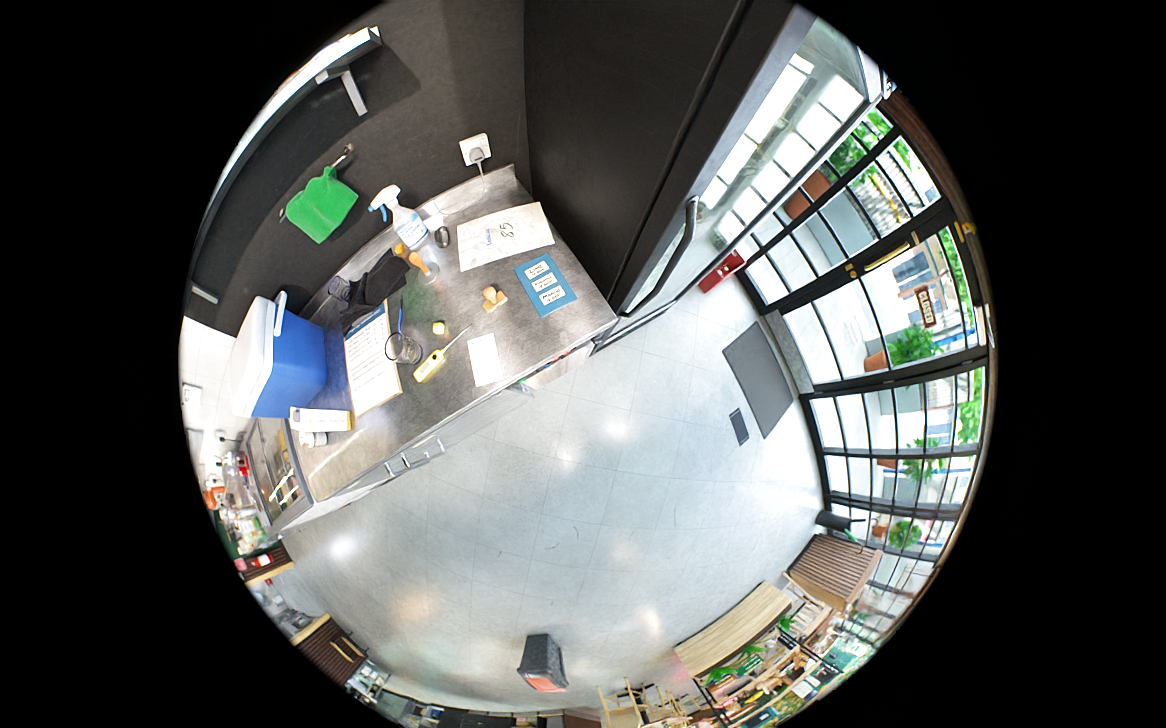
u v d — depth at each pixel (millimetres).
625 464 1389
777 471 1486
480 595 1043
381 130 234
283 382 267
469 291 572
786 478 1483
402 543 1045
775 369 1659
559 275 602
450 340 542
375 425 466
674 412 1489
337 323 497
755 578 1243
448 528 1153
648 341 1564
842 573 603
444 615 909
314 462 383
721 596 1191
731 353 1624
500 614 1013
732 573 1255
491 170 603
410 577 967
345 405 457
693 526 1337
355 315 491
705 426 1494
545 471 1328
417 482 1191
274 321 232
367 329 509
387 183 396
